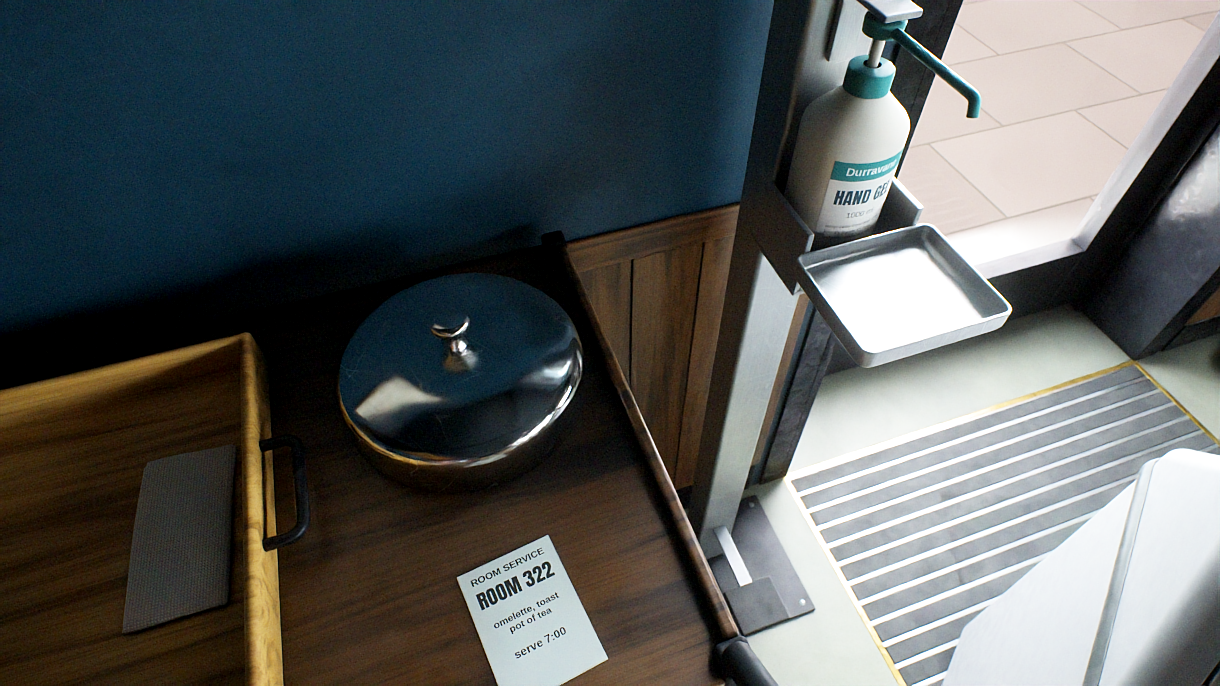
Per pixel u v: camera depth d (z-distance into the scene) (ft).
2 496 1.868
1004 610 3.710
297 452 1.860
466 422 1.821
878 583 4.571
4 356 2.255
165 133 1.916
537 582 1.745
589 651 1.641
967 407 5.454
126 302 2.258
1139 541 2.552
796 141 2.023
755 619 3.900
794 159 2.038
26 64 1.694
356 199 2.260
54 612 1.675
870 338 1.897
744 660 1.531
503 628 1.674
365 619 1.691
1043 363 5.730
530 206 2.515
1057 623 2.899
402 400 1.849
